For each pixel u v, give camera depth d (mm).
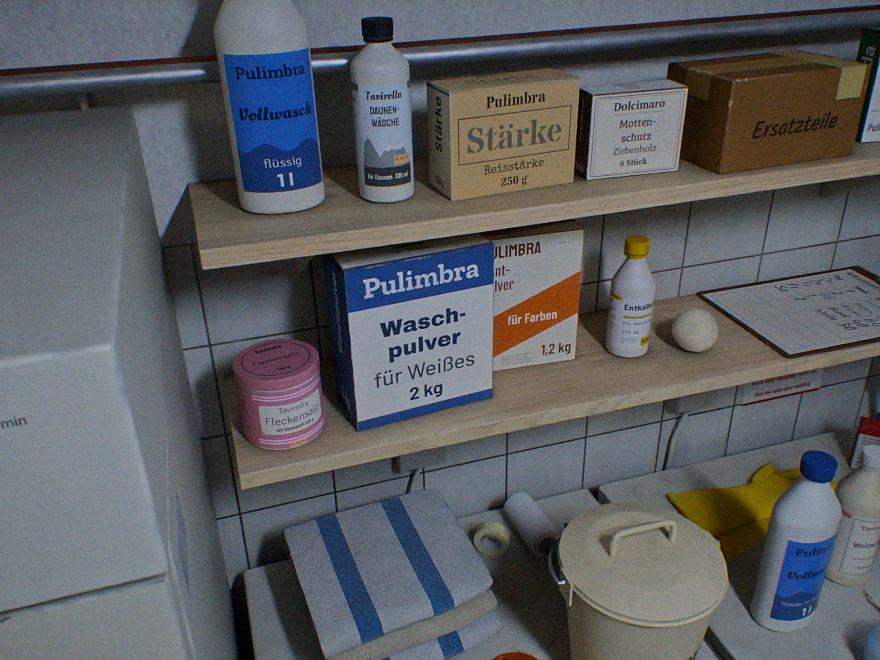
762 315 1233
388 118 857
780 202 1290
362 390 966
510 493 1398
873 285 1317
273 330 1117
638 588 903
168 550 513
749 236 1302
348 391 992
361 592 1049
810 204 1311
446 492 1351
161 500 505
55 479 433
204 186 974
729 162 956
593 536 977
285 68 811
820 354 1132
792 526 1028
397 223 846
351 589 1055
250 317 1097
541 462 1387
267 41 793
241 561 1282
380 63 833
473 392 1036
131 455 441
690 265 1292
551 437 1368
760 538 1275
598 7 1053
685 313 1128
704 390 1090
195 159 982
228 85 816
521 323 1086
